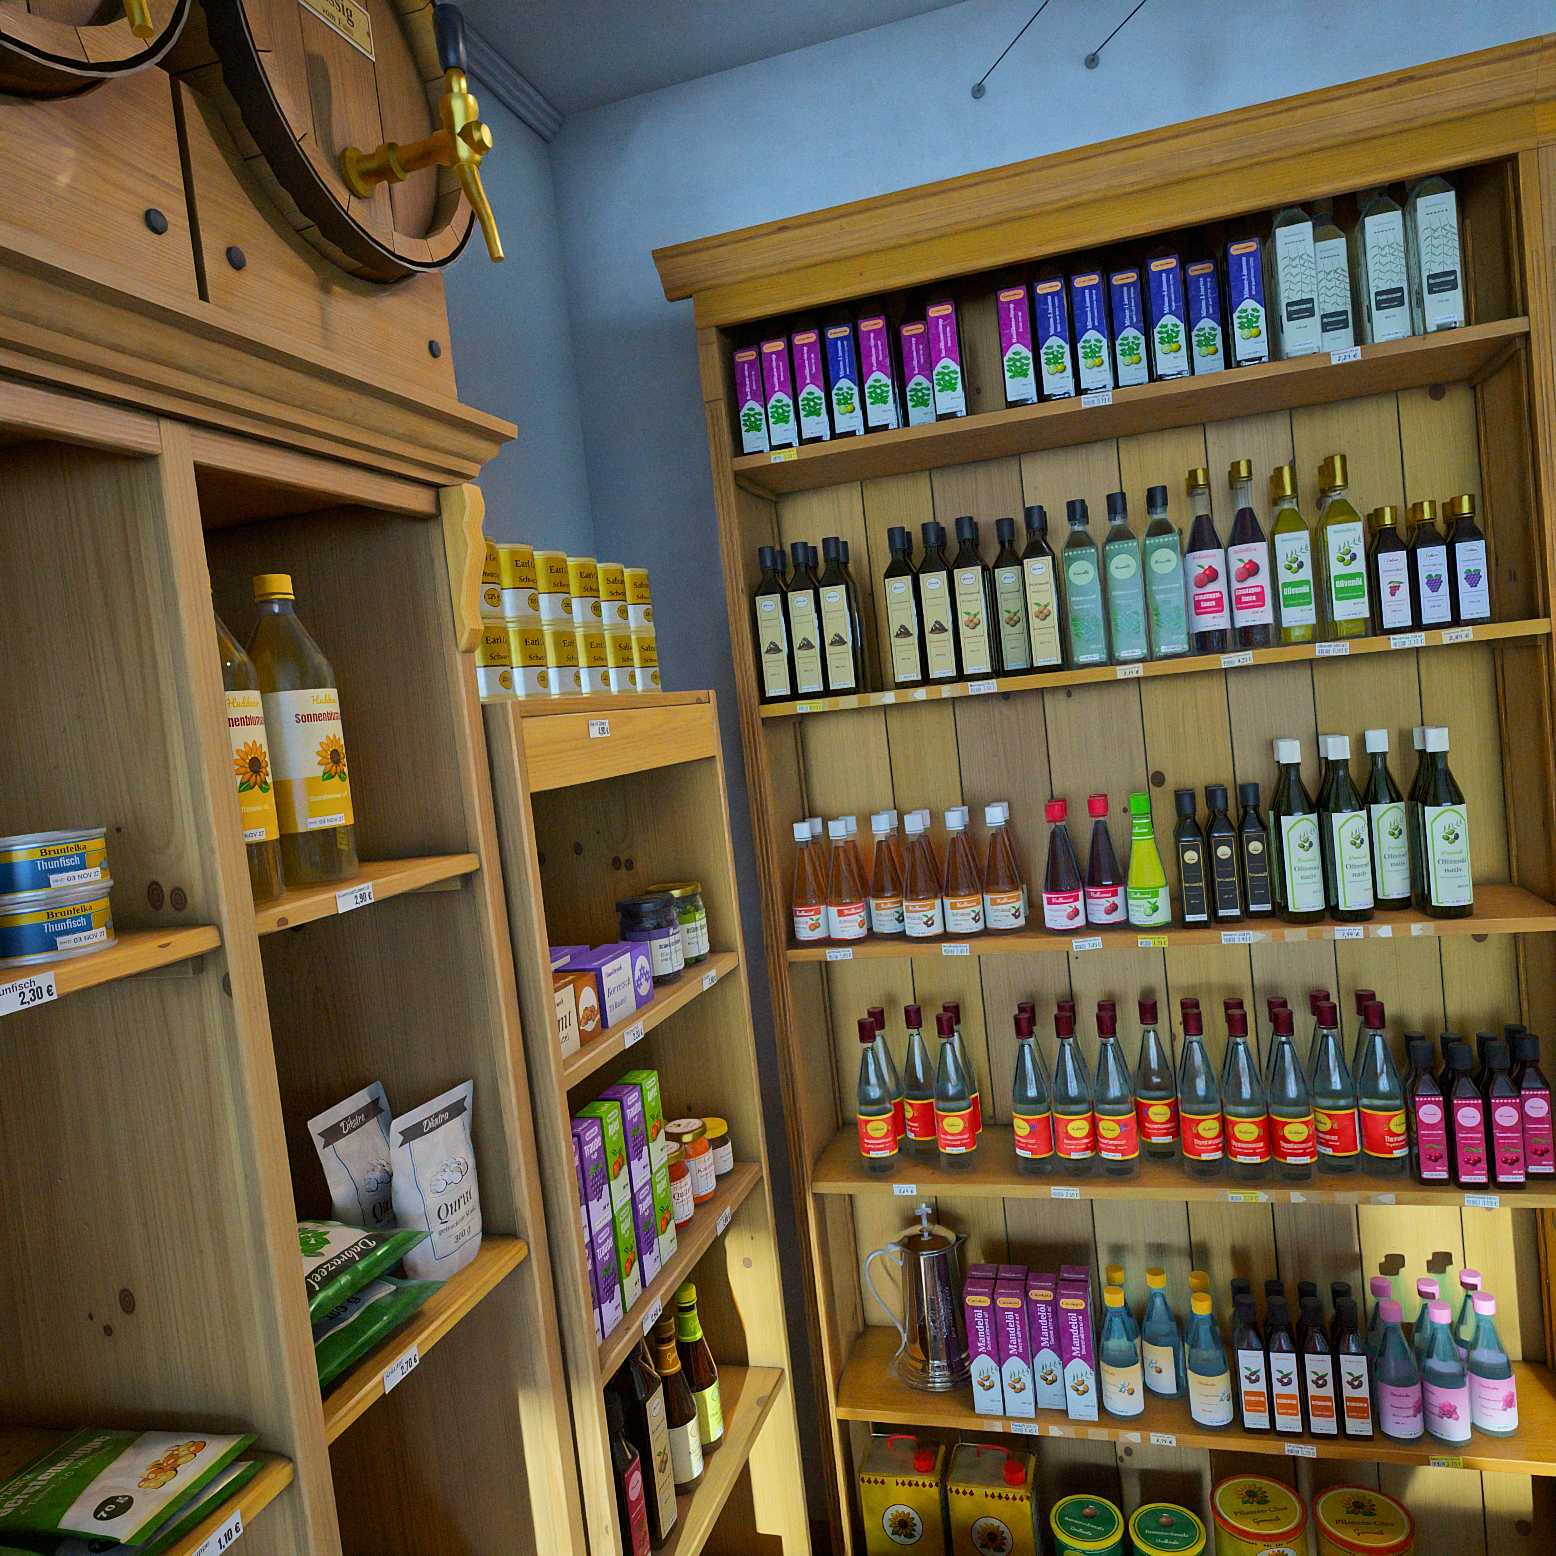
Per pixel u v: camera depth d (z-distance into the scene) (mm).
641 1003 1485
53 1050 897
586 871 1831
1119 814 2157
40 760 875
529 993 1206
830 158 2220
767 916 2070
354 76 1059
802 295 1956
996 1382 2041
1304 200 1735
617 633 1534
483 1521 1242
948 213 1858
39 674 868
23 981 686
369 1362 978
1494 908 1805
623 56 2179
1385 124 1680
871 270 1919
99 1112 888
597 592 1472
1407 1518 1939
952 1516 2085
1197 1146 1915
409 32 1145
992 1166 2075
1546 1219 1967
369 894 994
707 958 1738
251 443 900
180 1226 875
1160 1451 2238
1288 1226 2133
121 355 763
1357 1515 1958
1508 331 1668
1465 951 2009
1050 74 2093
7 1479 823
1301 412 2010
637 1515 1383
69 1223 907
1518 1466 1795
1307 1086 1995
